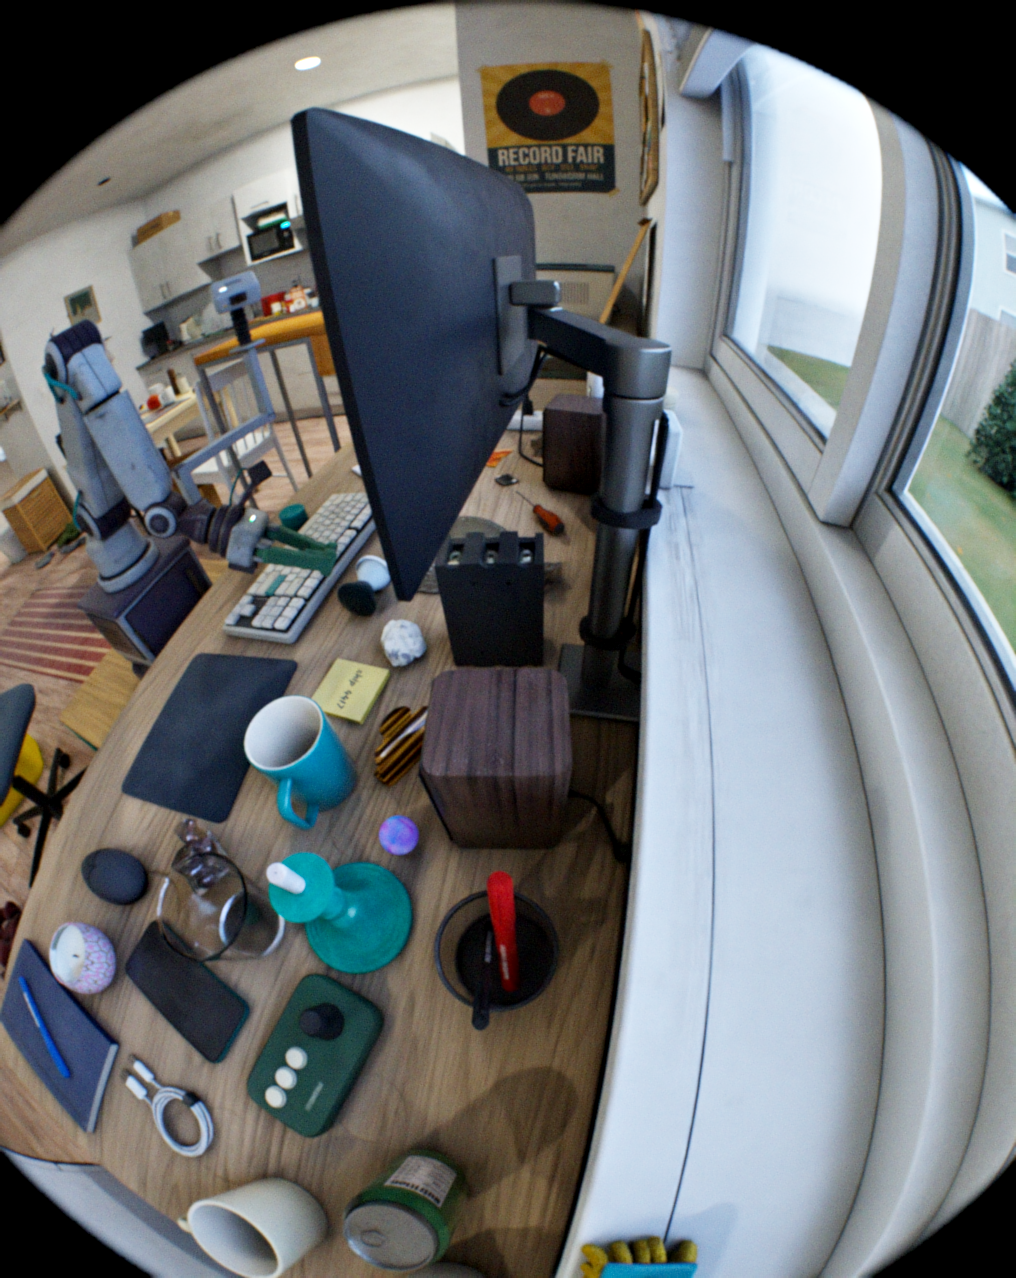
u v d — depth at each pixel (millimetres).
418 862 401
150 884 379
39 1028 235
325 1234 180
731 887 200
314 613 615
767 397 428
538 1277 164
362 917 337
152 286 2327
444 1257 179
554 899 376
